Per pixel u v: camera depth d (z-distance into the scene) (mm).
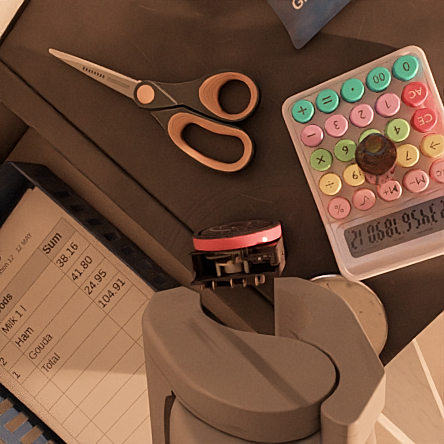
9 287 614
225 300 462
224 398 154
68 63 460
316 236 437
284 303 236
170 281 580
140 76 455
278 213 442
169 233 466
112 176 472
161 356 182
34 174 567
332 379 161
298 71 426
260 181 442
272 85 431
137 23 451
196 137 450
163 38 447
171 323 201
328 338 184
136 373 590
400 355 901
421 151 399
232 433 154
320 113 414
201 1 437
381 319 421
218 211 453
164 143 457
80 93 469
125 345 589
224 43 436
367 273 401
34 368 618
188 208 459
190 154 441
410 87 389
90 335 597
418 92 388
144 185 466
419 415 694
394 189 399
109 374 598
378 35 409
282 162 437
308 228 438
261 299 454
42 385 618
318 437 154
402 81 405
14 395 650
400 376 788
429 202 402
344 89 399
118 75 451
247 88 436
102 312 591
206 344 184
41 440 624
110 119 466
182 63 446
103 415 605
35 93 480
